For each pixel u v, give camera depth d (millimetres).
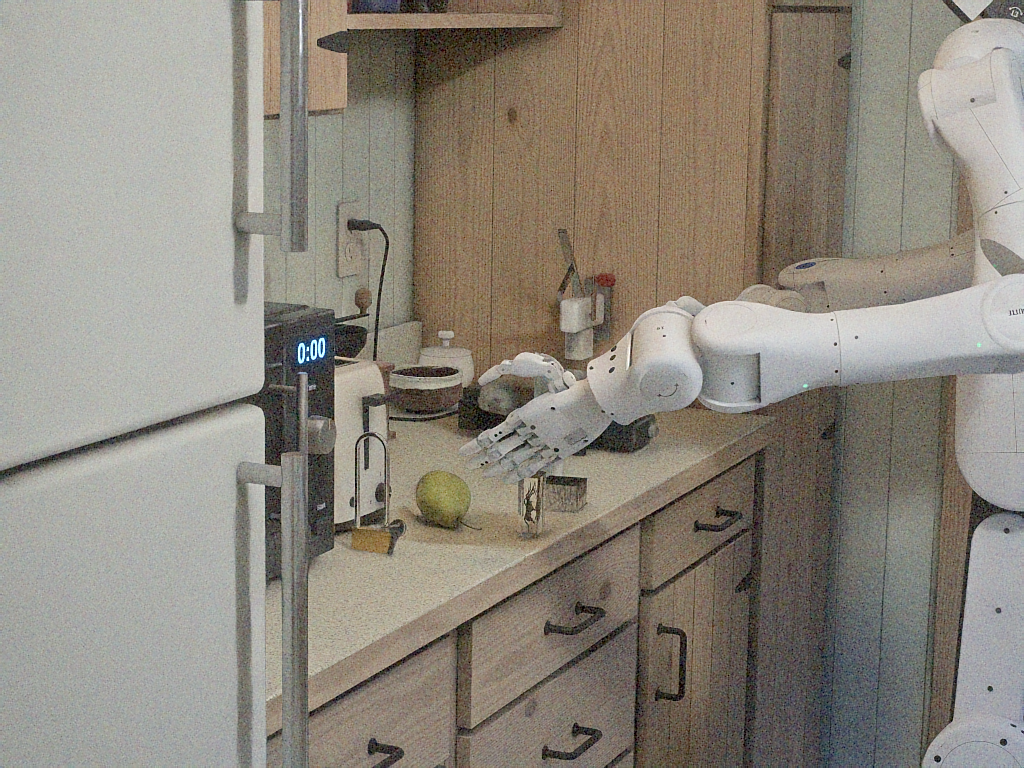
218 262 1688
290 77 1660
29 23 1442
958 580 3691
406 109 3444
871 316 2222
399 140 3432
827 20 3427
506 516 2625
